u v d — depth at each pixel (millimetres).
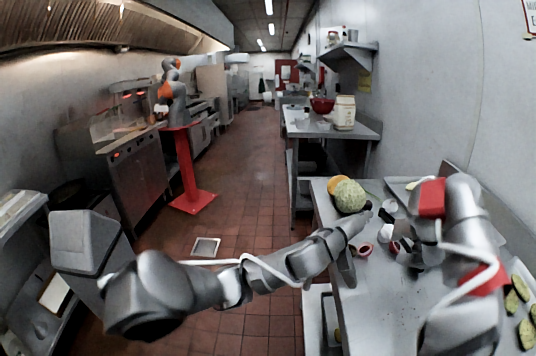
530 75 178
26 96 746
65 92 1225
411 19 728
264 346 925
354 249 429
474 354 53
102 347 706
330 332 791
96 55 1525
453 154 656
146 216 2023
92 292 665
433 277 336
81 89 1444
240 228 1891
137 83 2053
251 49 9094
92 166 1294
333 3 1978
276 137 4527
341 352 686
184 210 2120
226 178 2809
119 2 1204
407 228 267
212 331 999
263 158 3425
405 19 781
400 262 318
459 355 59
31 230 858
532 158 241
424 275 348
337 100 1370
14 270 584
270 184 2633
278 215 2060
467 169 571
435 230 176
